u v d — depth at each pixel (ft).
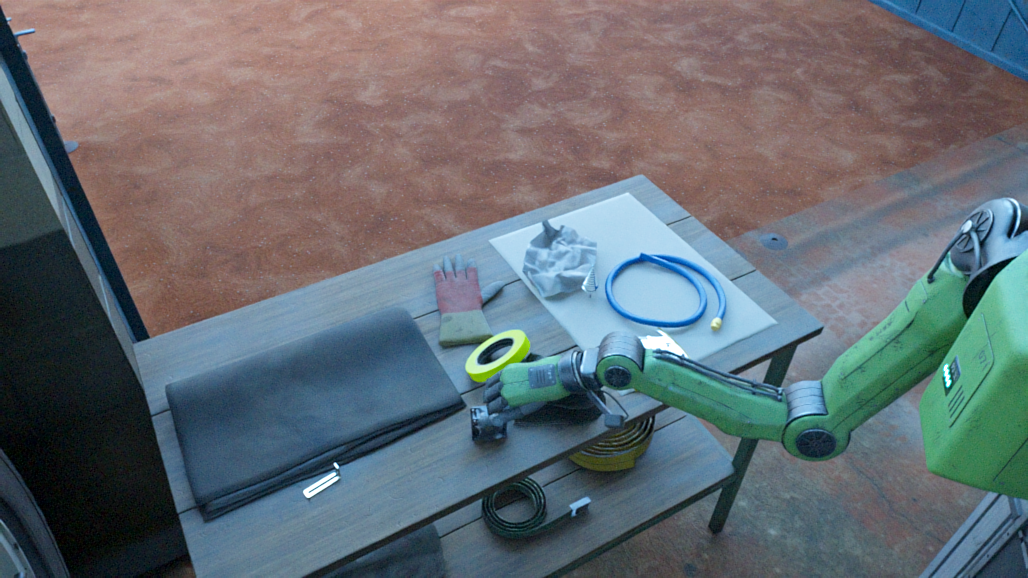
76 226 4.828
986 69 13.331
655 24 14.496
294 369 4.347
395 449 4.103
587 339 4.726
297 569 3.593
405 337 4.578
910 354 3.063
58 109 11.808
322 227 9.744
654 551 6.504
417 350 4.555
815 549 6.542
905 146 11.414
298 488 3.916
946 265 2.972
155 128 11.443
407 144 11.229
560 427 4.228
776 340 4.749
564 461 6.000
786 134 11.613
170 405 4.100
